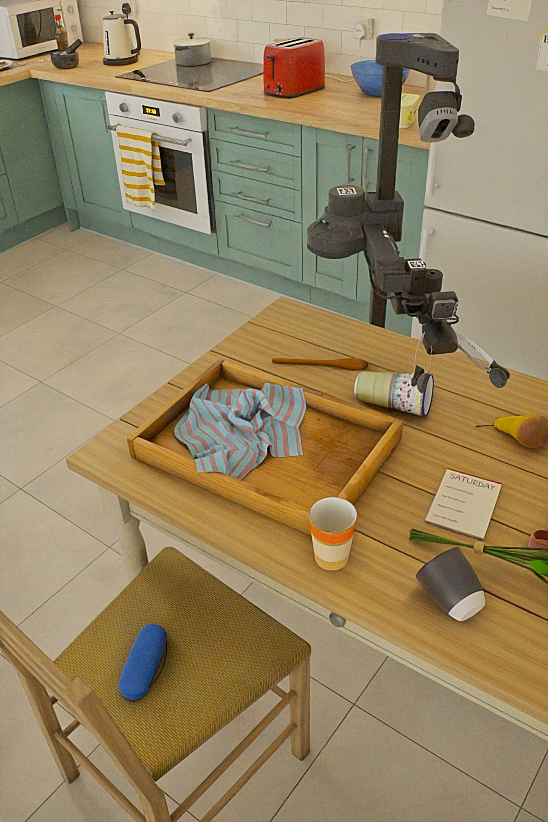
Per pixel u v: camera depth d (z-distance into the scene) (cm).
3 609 204.1
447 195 244.8
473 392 155.6
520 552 112.0
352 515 115.8
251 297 342.5
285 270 323.6
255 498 127.2
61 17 378.0
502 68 211.1
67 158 376.8
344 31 305.5
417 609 111.9
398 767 165.1
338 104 279.5
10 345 315.9
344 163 275.7
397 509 129.0
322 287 315.4
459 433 144.9
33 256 386.5
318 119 266.7
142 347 310.9
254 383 156.4
